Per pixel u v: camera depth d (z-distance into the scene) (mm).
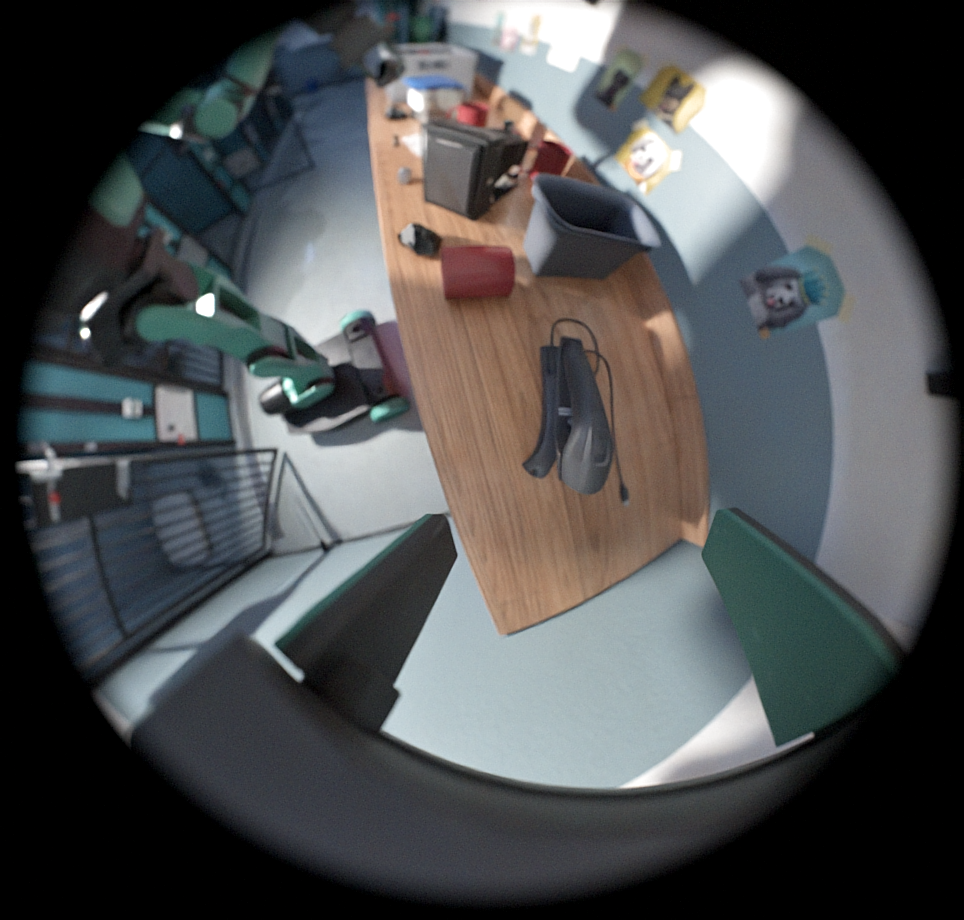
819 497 125
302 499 1046
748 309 181
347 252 1040
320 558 877
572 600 358
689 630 210
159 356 587
